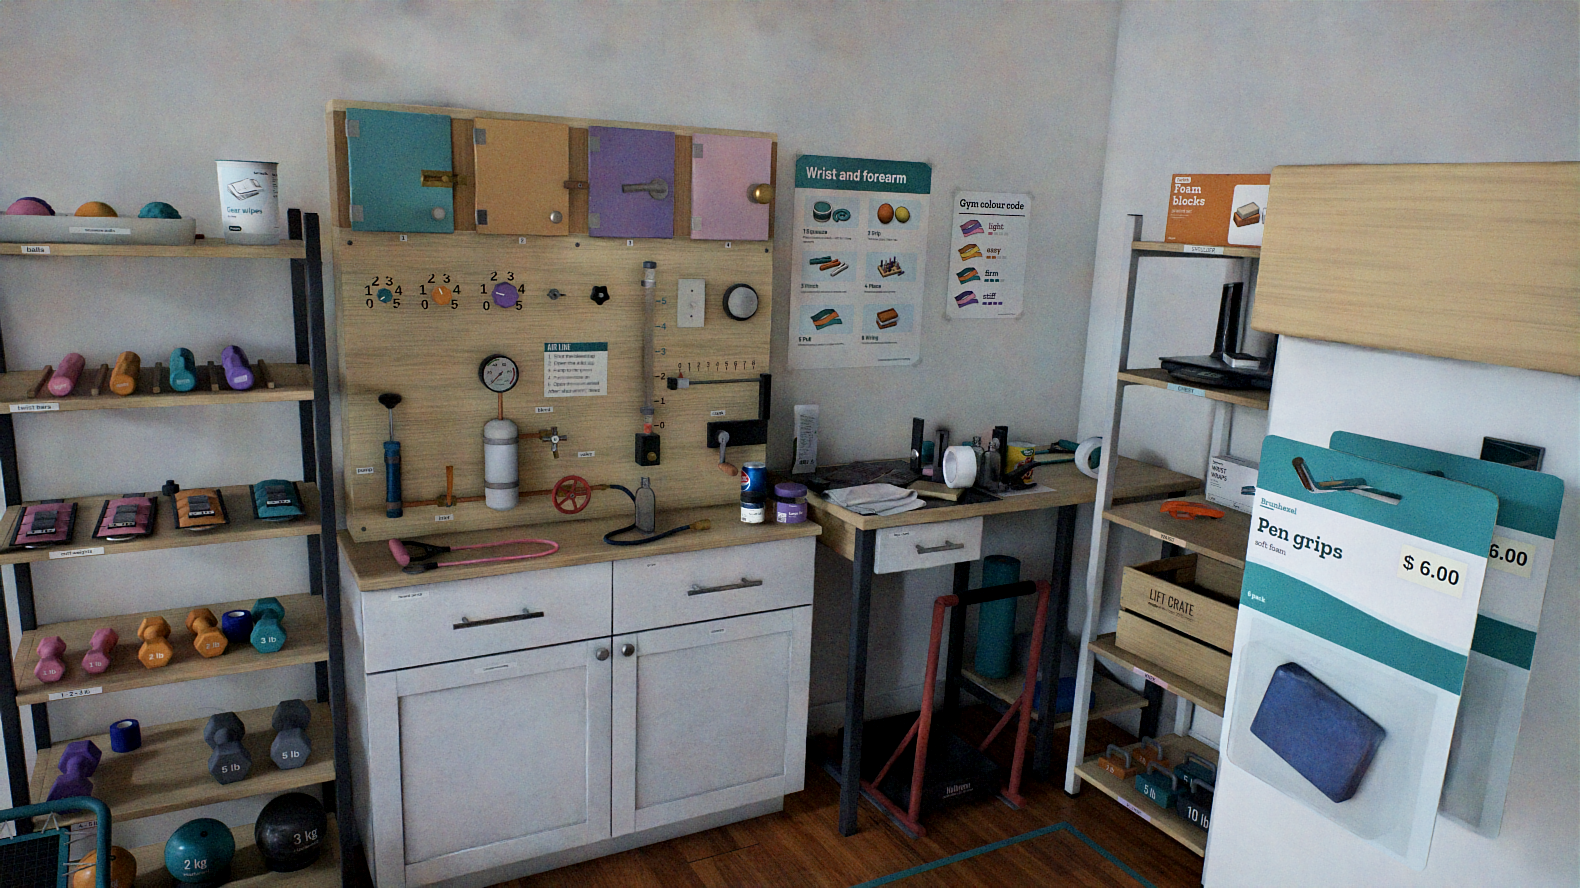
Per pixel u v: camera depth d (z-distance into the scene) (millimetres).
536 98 2474
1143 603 2769
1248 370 2550
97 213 1854
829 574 3153
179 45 2130
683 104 2641
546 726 2417
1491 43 2325
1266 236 530
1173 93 3069
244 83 2196
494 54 2410
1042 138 3180
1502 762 428
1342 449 476
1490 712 430
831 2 2769
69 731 2298
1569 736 451
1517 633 418
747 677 2646
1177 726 3166
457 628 2220
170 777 2157
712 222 2581
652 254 2544
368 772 2273
